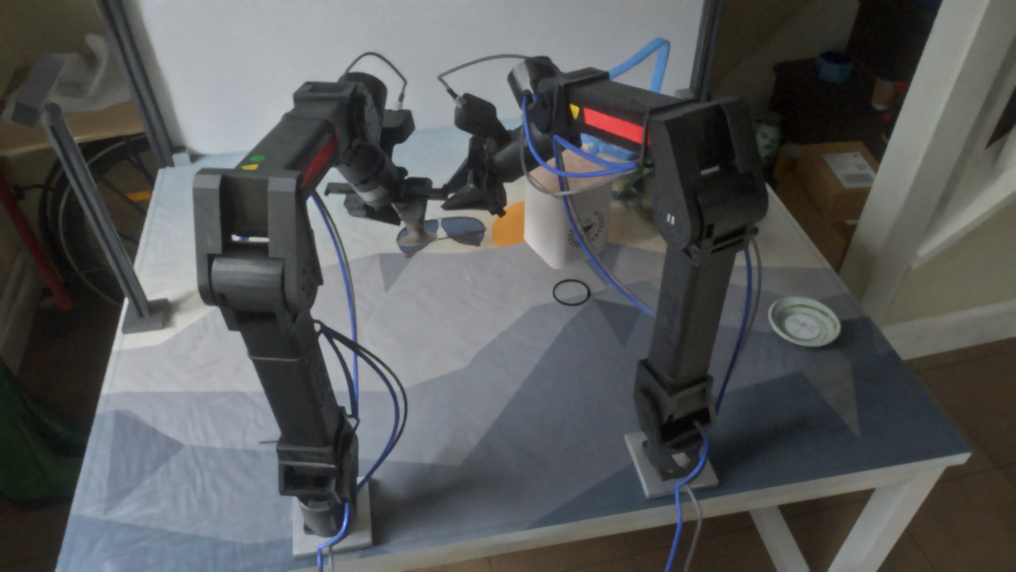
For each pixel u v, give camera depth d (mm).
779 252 1210
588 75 836
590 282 1173
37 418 1759
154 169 2170
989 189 1688
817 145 2020
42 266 2116
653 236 1249
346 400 1018
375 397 1021
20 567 1651
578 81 823
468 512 889
